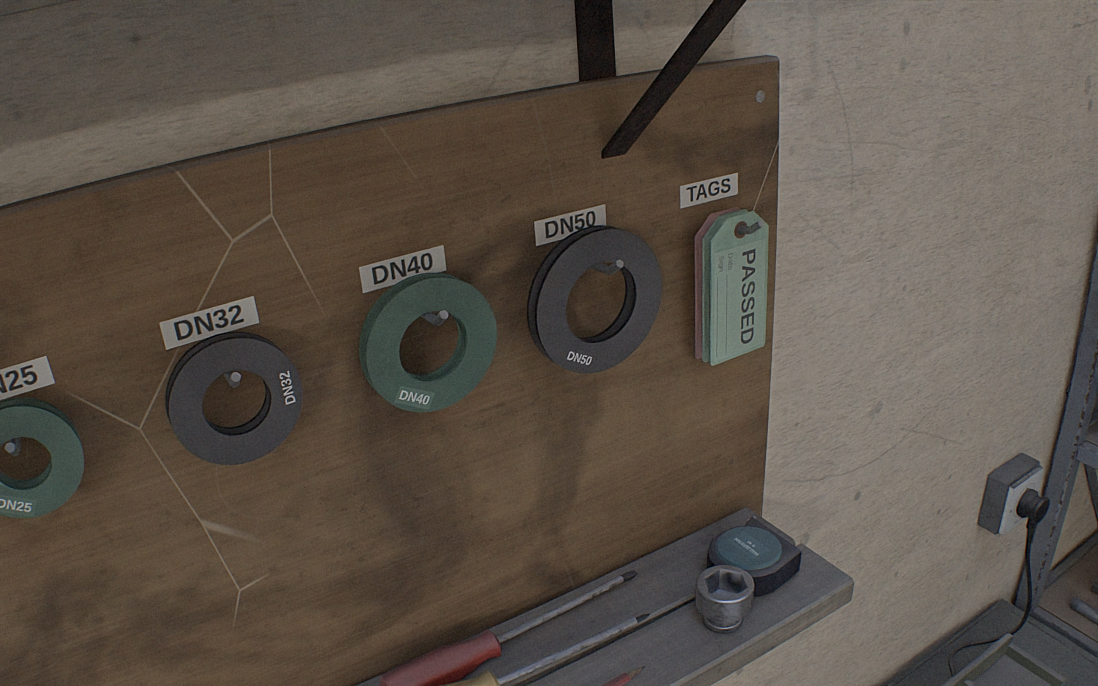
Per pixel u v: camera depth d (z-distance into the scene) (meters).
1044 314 1.103
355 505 0.625
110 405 0.508
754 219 0.675
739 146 0.690
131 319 0.498
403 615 0.683
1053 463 1.260
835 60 0.739
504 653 0.697
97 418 0.506
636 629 0.720
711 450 0.800
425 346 0.609
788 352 0.838
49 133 0.453
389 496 0.637
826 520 0.980
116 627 0.558
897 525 1.076
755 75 0.673
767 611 0.713
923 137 0.837
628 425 0.734
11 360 0.467
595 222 0.644
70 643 0.544
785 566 0.725
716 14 0.488
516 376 0.657
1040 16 0.882
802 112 0.739
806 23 0.707
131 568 0.550
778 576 0.722
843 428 0.932
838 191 0.797
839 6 0.719
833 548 1.011
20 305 0.460
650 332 0.710
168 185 0.482
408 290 0.547
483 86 0.582
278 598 0.618
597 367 0.647
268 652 0.630
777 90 0.690
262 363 0.513
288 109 0.521
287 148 0.511
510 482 0.691
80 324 0.482
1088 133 1.019
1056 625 1.327
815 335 0.851
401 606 0.679
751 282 0.697
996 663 1.190
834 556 1.019
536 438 0.688
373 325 0.543
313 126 0.533
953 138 0.865
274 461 0.579
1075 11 0.918
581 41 0.600
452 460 0.654
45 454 0.496
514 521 0.707
